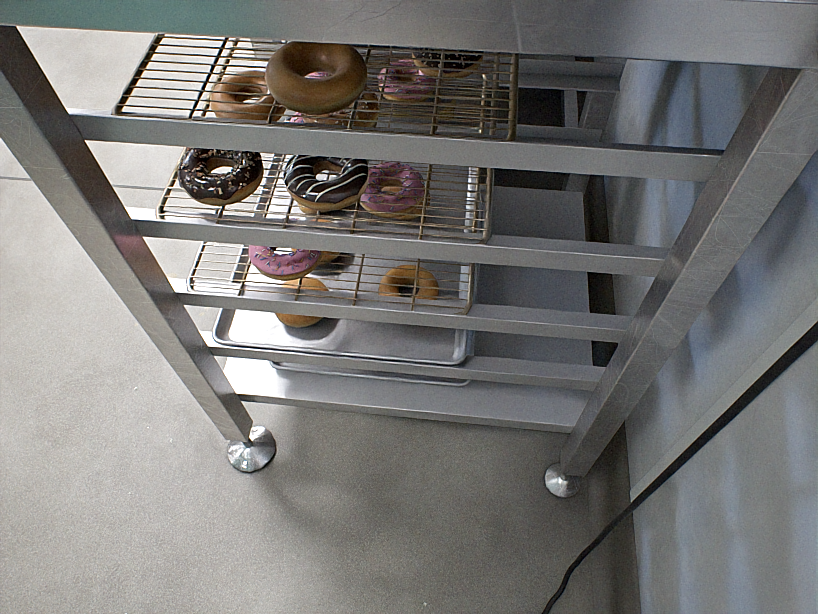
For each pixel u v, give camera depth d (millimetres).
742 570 587
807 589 483
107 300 1308
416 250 606
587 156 482
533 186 1477
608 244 619
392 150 499
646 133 1035
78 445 1129
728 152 454
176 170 675
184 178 630
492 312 730
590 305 1271
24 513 1061
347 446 1121
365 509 1057
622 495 972
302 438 1130
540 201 1179
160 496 1074
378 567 1005
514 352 996
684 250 526
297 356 828
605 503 1042
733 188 443
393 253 614
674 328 602
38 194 1484
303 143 503
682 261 529
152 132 512
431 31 344
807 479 495
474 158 497
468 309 726
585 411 853
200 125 499
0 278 1345
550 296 1056
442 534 1032
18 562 1017
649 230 972
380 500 1065
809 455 495
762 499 562
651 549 840
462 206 998
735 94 694
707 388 702
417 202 796
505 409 941
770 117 394
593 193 1391
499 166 501
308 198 617
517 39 342
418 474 1090
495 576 995
